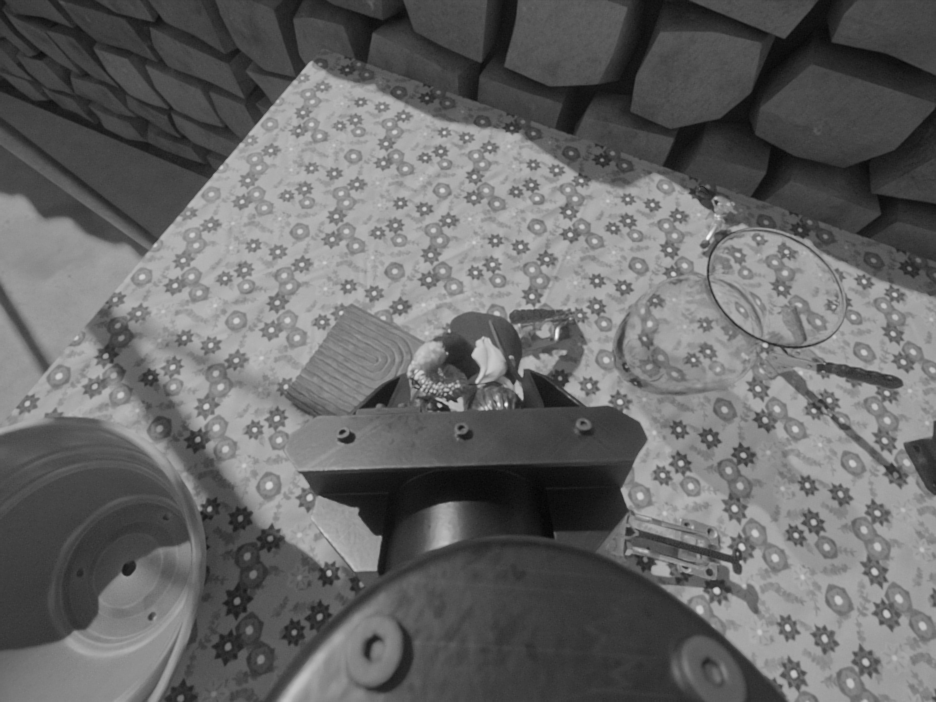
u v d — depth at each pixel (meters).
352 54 0.767
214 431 0.468
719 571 0.427
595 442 0.105
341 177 0.600
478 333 0.276
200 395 0.483
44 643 0.376
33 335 1.291
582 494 0.126
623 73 0.662
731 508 0.449
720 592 0.421
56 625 0.388
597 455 0.102
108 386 0.484
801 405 0.492
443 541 0.102
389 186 0.596
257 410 0.478
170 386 0.486
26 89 1.571
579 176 0.609
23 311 1.319
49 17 1.099
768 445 0.474
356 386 0.473
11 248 1.400
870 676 0.398
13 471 0.366
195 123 1.255
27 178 1.505
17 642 0.365
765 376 0.504
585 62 0.601
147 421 0.471
